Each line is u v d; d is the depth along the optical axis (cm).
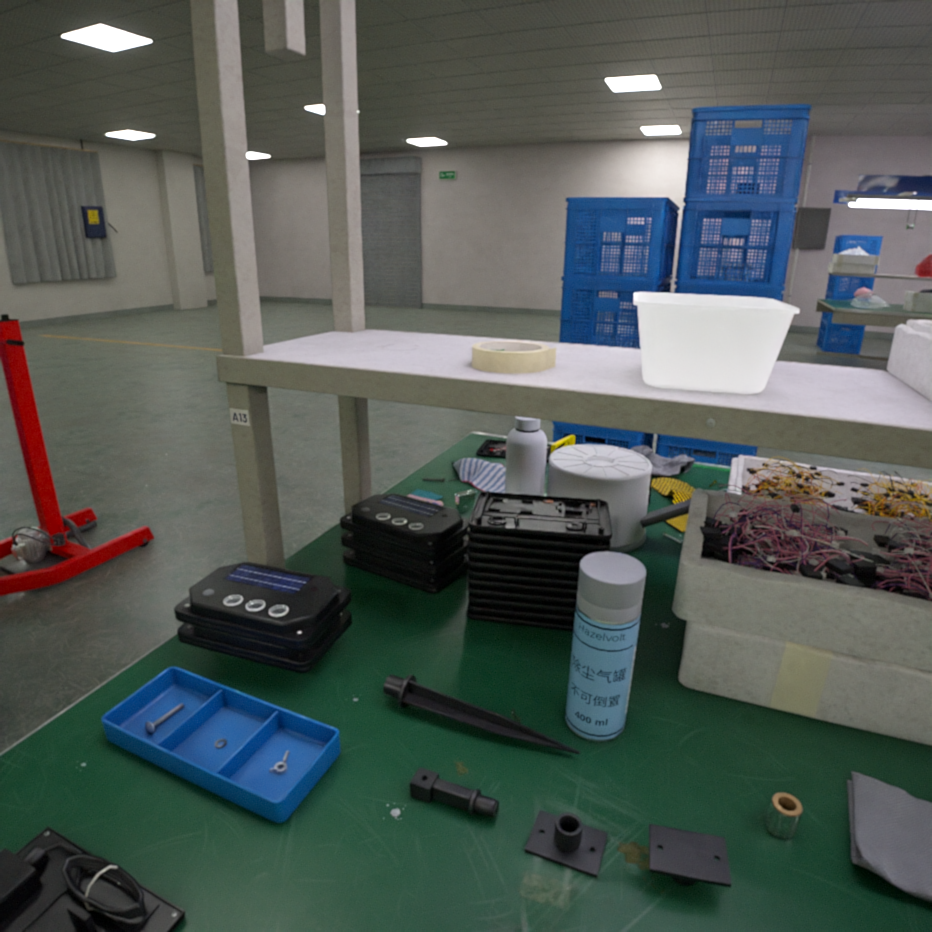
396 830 52.8
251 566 79.0
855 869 48.6
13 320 212.9
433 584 90.0
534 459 102.5
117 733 59.8
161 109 811.8
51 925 42.4
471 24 506.9
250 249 76.8
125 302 1151.6
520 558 79.3
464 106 814.8
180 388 551.2
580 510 85.2
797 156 240.6
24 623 203.3
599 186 1074.9
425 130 988.0
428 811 54.8
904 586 67.5
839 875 48.1
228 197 72.2
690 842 48.9
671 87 688.6
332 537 107.5
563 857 50.0
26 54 551.2
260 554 89.2
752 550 78.3
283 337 864.8
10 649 189.4
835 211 942.9
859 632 61.2
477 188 1162.9
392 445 397.8
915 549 71.2
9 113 790.9
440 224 1215.0
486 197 1161.5
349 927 44.5
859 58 545.0
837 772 58.6
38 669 180.9
